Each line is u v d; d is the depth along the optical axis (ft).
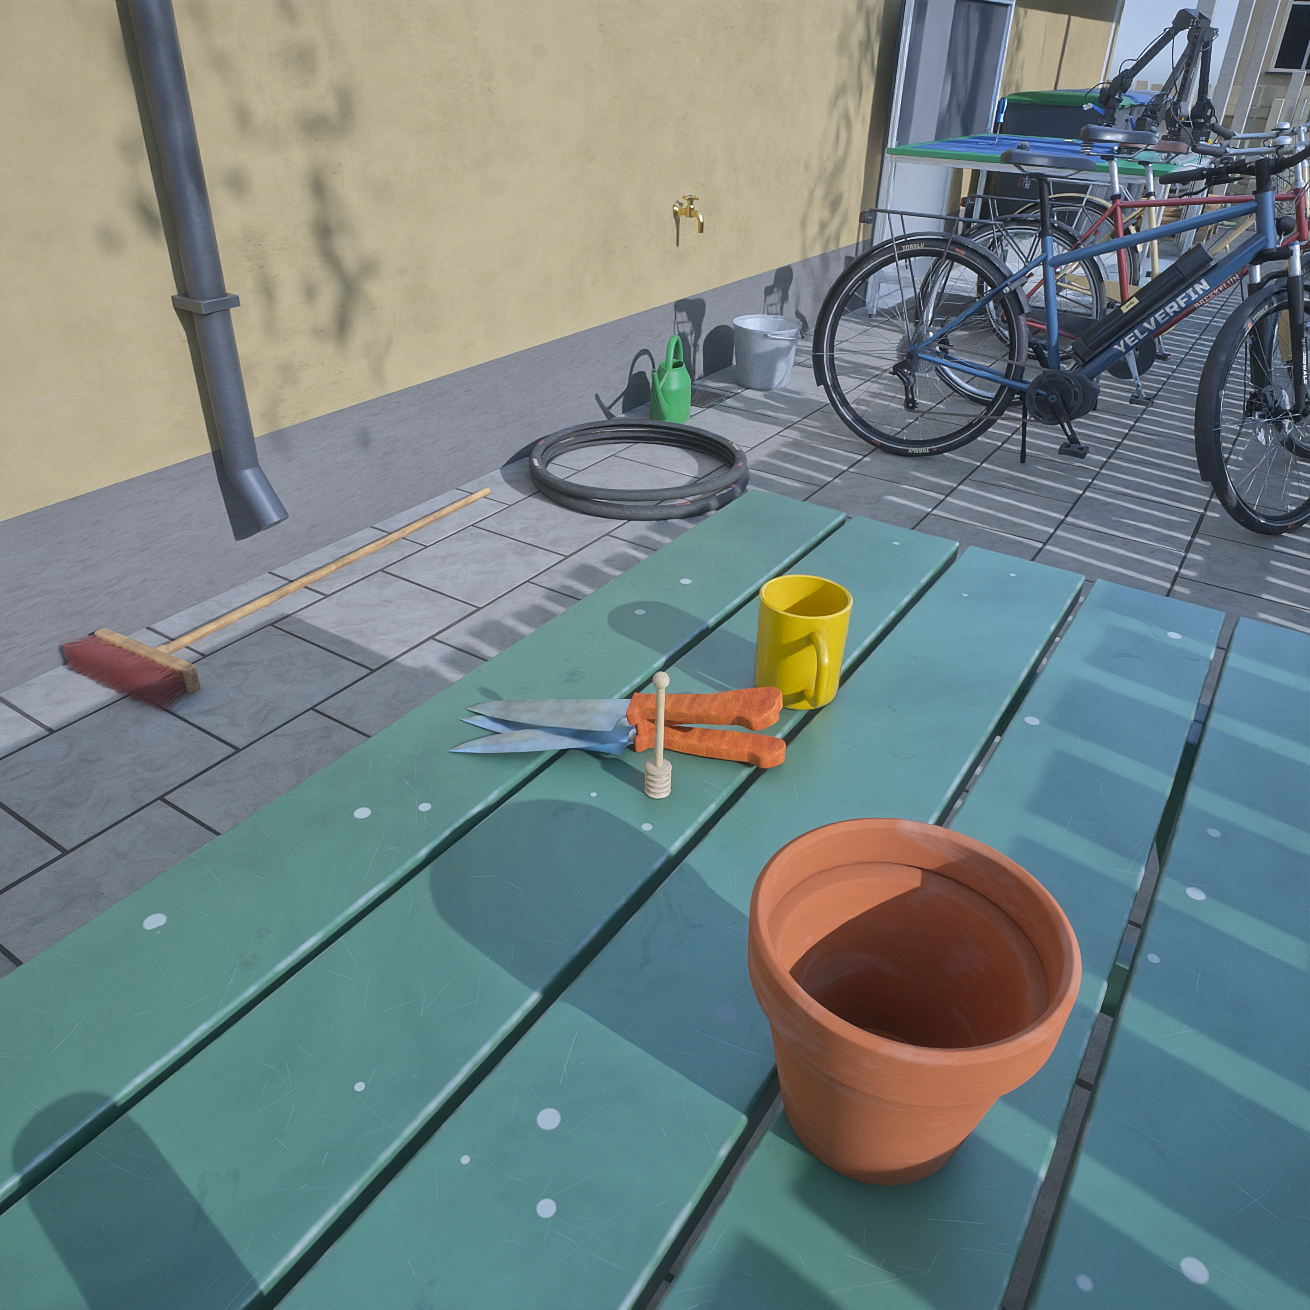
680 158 11.821
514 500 10.054
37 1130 1.705
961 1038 1.766
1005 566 3.683
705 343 13.646
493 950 2.075
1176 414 13.018
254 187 7.369
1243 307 9.008
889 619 3.337
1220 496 9.290
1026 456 11.502
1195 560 9.236
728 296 13.780
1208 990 2.025
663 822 2.429
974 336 16.323
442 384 9.649
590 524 9.592
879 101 15.939
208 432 7.680
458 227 9.200
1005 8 18.300
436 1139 1.713
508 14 8.905
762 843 2.373
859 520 4.008
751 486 10.512
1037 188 20.128
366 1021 1.916
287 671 7.254
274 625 7.830
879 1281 1.530
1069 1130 4.301
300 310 8.040
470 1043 1.880
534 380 10.806
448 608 8.124
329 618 7.937
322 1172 1.657
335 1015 1.926
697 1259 1.553
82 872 5.477
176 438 7.468
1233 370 14.968
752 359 13.221
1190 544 9.551
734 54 12.097
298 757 6.399
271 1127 1.724
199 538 7.898
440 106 8.588
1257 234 9.003
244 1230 1.572
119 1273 1.510
